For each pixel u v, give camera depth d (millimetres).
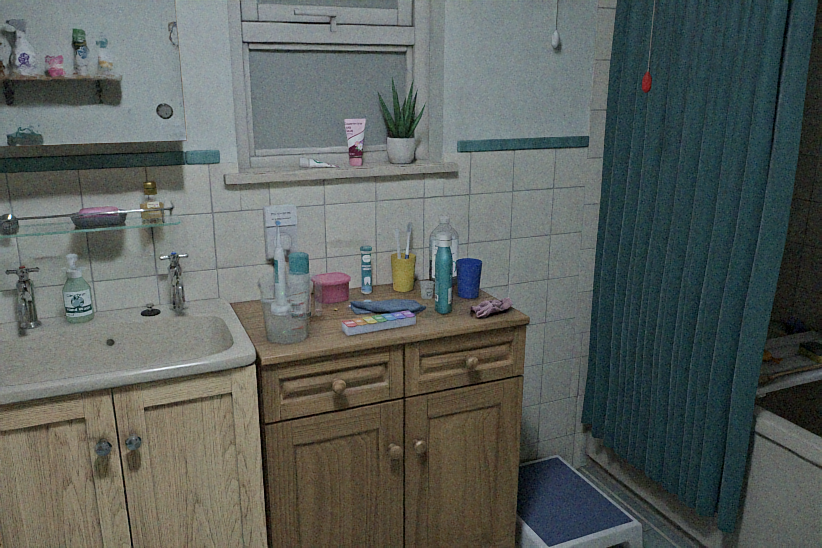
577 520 2111
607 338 2282
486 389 1794
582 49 2121
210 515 1559
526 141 2112
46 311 1700
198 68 1700
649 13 1933
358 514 1737
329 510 1700
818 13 2255
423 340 1678
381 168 1929
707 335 1862
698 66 1791
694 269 1882
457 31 1944
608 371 2311
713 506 1943
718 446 1898
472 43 1972
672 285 1965
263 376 1535
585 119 2193
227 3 1775
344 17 1915
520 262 2228
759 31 1625
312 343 1592
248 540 1606
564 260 2297
